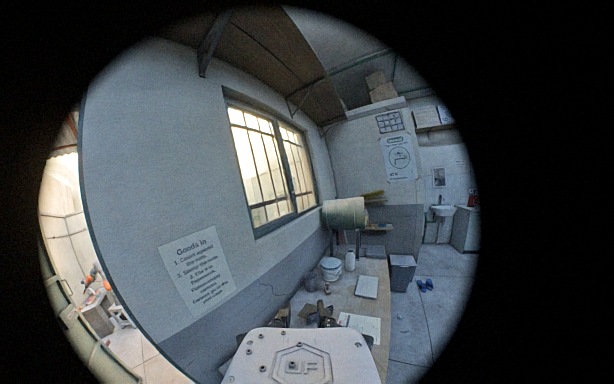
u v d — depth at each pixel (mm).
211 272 430
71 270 1037
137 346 1040
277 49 372
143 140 262
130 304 237
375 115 981
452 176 984
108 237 215
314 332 84
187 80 315
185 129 350
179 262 354
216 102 420
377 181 1270
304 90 716
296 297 758
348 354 54
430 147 1160
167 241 333
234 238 503
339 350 59
